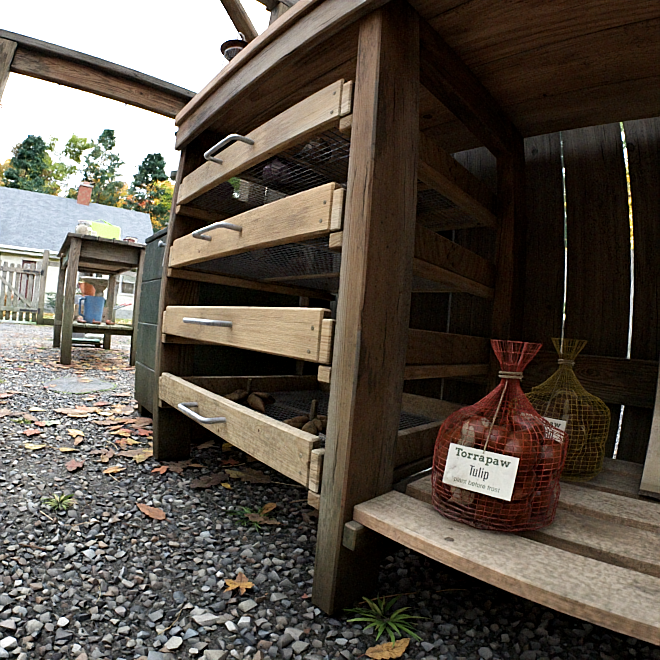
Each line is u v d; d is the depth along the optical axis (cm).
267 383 100.4
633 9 31.8
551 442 34.5
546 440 34.8
